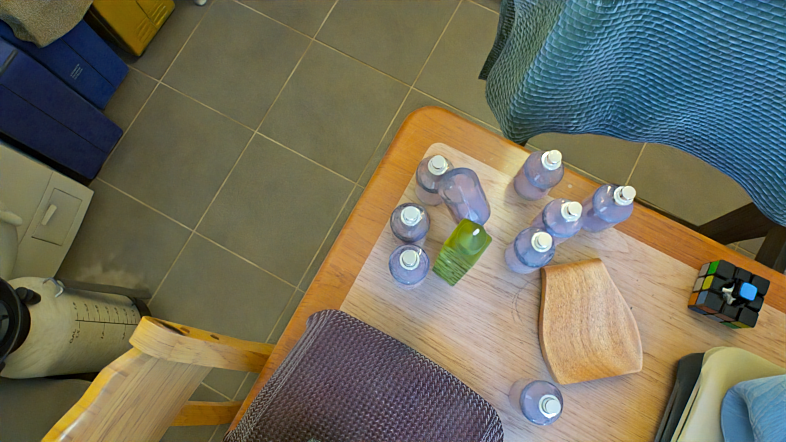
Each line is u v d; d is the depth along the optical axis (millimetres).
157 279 1366
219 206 1402
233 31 1505
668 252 637
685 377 581
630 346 598
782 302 623
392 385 563
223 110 1457
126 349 1226
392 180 660
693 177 1397
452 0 1513
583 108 706
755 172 718
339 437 557
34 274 1279
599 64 638
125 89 1474
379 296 631
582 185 655
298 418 560
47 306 978
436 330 622
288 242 1380
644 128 726
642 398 603
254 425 559
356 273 638
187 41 1502
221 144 1437
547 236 540
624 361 595
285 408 564
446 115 676
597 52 613
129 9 1349
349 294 632
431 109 679
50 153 1224
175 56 1493
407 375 564
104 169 1428
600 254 637
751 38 548
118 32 1357
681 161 1407
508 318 623
